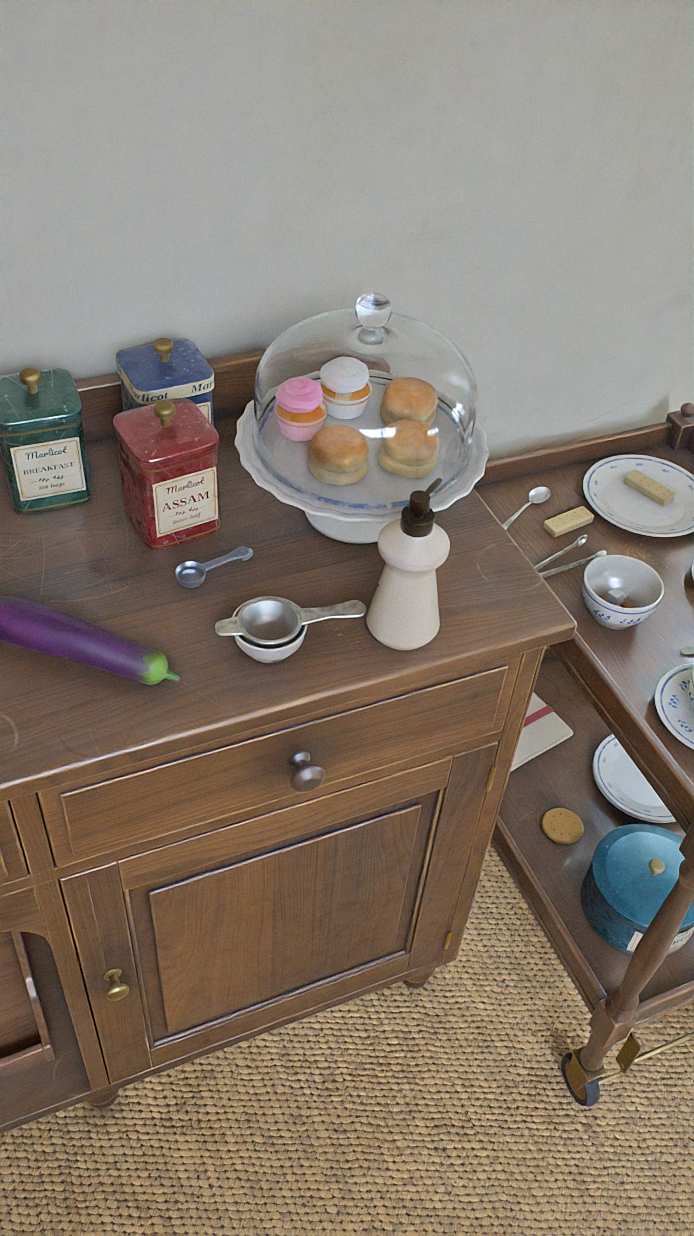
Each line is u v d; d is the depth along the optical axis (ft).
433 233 4.337
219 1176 5.061
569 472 5.232
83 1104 5.250
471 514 4.045
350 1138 5.215
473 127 4.082
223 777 3.569
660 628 4.521
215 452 3.640
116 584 3.672
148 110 3.569
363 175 4.039
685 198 4.724
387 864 4.516
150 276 3.981
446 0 3.708
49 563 3.724
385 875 4.578
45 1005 5.163
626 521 4.959
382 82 3.819
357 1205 5.010
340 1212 4.985
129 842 3.637
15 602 3.371
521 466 5.137
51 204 3.657
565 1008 5.739
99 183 3.672
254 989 4.843
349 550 3.863
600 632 4.483
